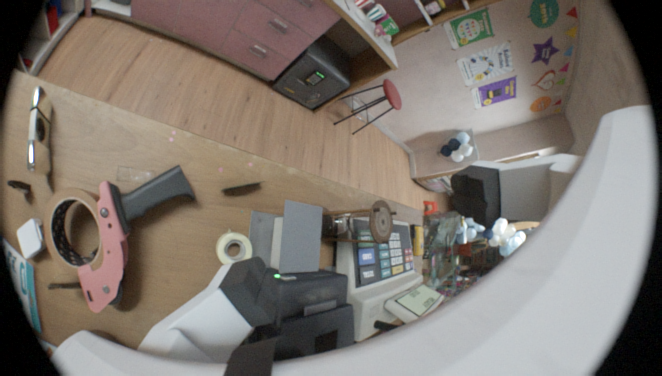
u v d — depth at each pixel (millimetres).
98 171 142
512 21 756
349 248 389
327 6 789
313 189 417
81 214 113
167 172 197
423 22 1032
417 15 1043
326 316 232
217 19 805
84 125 123
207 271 237
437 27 1102
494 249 5354
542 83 1131
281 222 312
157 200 181
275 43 1035
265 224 321
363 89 1960
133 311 136
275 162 362
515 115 1806
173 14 678
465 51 1234
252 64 1199
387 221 308
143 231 183
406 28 1143
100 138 146
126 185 174
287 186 372
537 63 971
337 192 469
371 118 2446
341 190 480
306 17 859
